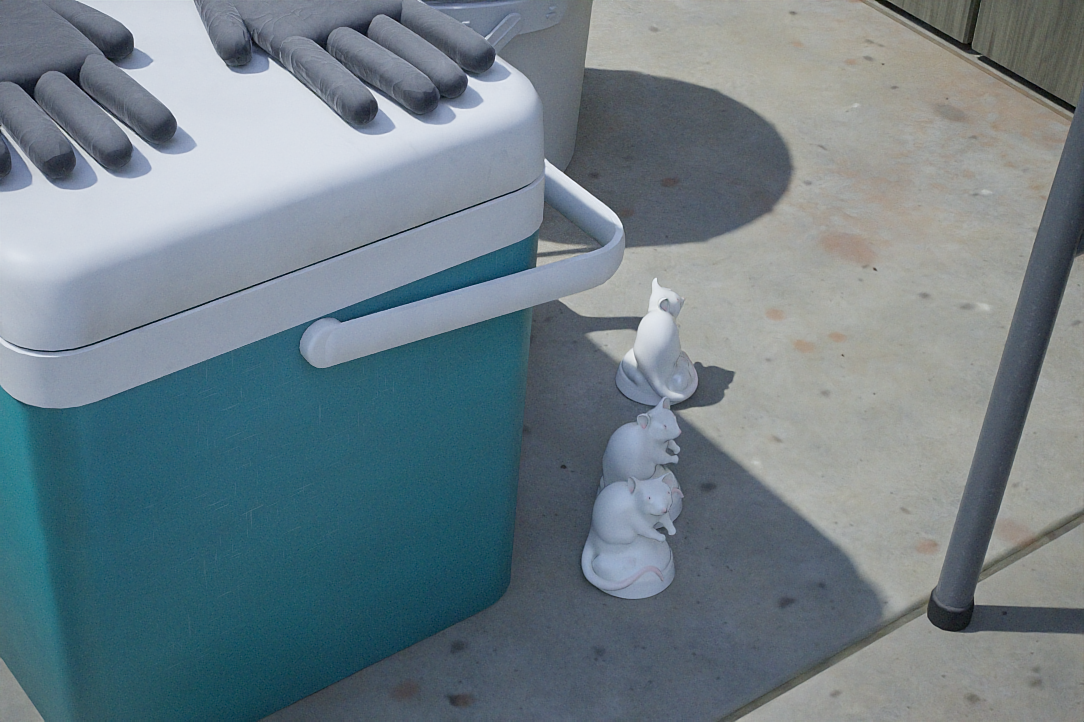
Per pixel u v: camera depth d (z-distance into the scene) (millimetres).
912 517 1394
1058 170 1109
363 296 1059
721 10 2003
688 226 1681
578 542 1358
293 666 1204
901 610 1321
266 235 995
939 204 1727
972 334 1574
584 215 1206
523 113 1071
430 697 1237
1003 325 1586
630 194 1717
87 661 1101
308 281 1028
